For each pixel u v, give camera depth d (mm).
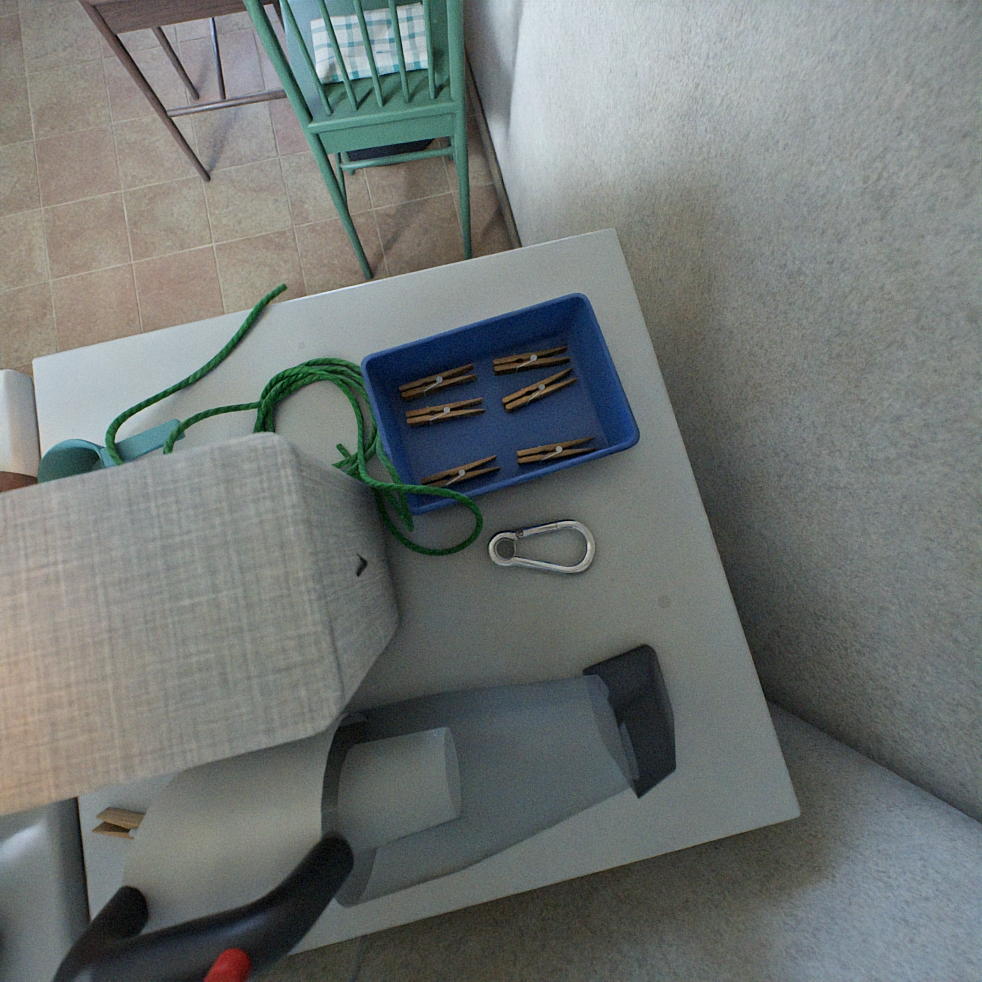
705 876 319
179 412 329
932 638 311
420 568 313
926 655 318
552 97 744
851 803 352
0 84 1361
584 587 310
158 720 158
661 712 239
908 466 298
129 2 889
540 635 306
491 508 318
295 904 164
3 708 158
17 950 280
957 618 290
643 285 593
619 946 284
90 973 151
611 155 594
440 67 833
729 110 376
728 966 257
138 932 183
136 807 291
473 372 330
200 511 168
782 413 400
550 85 740
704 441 538
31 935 281
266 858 192
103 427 328
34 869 286
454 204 1299
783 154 335
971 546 271
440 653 304
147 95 1054
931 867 286
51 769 156
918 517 300
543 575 312
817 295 335
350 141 872
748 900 294
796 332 363
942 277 252
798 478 400
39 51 1378
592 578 311
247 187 1308
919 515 299
